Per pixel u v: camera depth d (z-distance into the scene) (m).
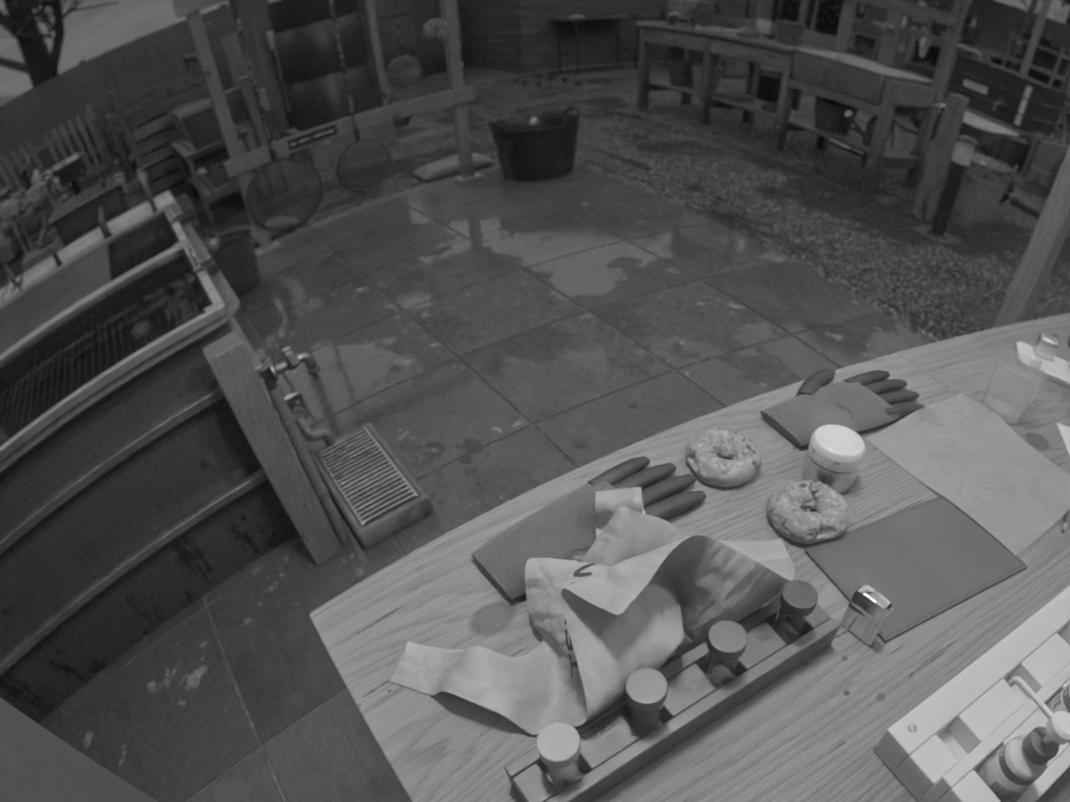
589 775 0.506
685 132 3.499
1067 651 0.579
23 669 1.298
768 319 2.278
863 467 0.705
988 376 0.821
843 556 0.643
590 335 2.158
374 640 0.580
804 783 0.552
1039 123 3.783
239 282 2.288
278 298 2.327
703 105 3.448
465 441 1.893
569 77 4.563
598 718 0.524
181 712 1.496
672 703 0.534
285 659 1.568
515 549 0.603
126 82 3.768
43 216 3.945
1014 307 1.433
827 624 0.572
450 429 1.915
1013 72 3.684
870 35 6.643
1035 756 0.449
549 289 2.303
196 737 1.473
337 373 2.047
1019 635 0.579
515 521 0.640
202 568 1.565
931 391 0.785
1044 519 0.702
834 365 2.172
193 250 1.191
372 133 3.226
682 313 2.254
